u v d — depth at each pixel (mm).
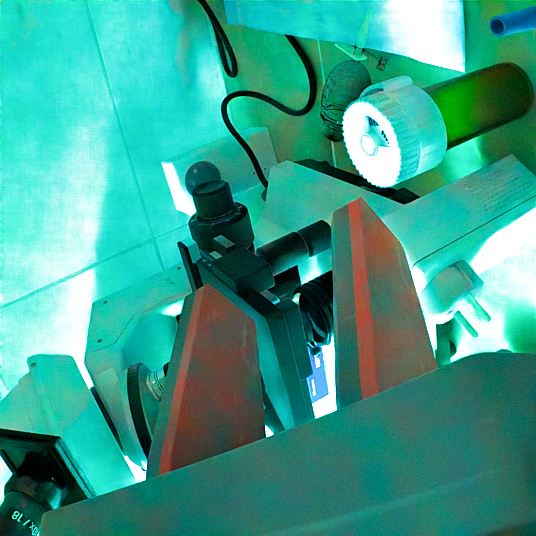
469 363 68
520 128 347
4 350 687
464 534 56
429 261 304
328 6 455
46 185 638
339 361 98
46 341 715
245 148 610
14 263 653
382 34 417
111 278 731
